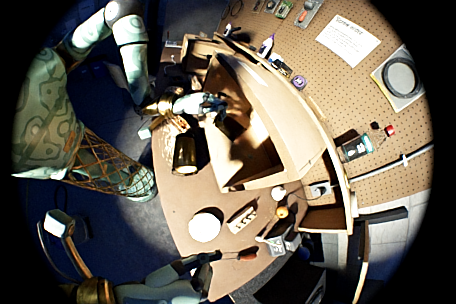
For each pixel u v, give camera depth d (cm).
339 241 23.1
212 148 34.8
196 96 18.0
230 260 22.0
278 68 34.0
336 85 22.9
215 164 32.8
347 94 19.9
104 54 70.6
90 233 34.0
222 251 22.9
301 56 31.0
